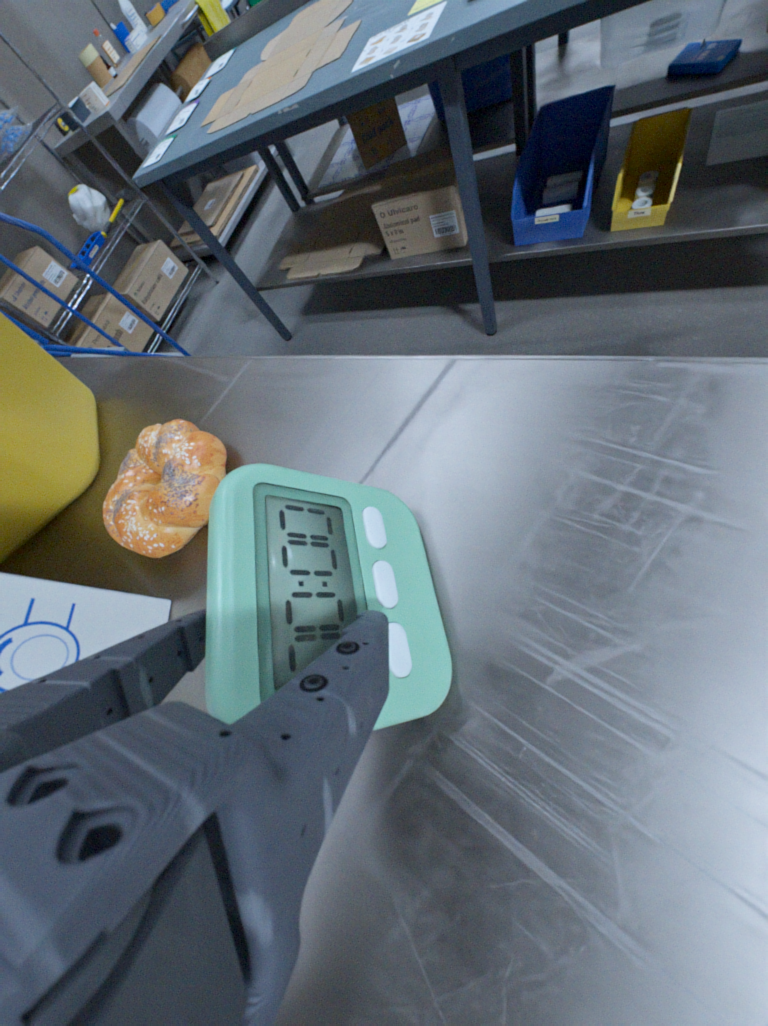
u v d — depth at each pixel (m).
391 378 0.194
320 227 1.696
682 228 0.969
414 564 0.138
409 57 0.760
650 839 0.098
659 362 0.140
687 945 0.089
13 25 1.911
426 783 0.124
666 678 0.108
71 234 2.325
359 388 0.201
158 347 2.640
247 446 0.223
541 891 0.104
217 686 0.084
